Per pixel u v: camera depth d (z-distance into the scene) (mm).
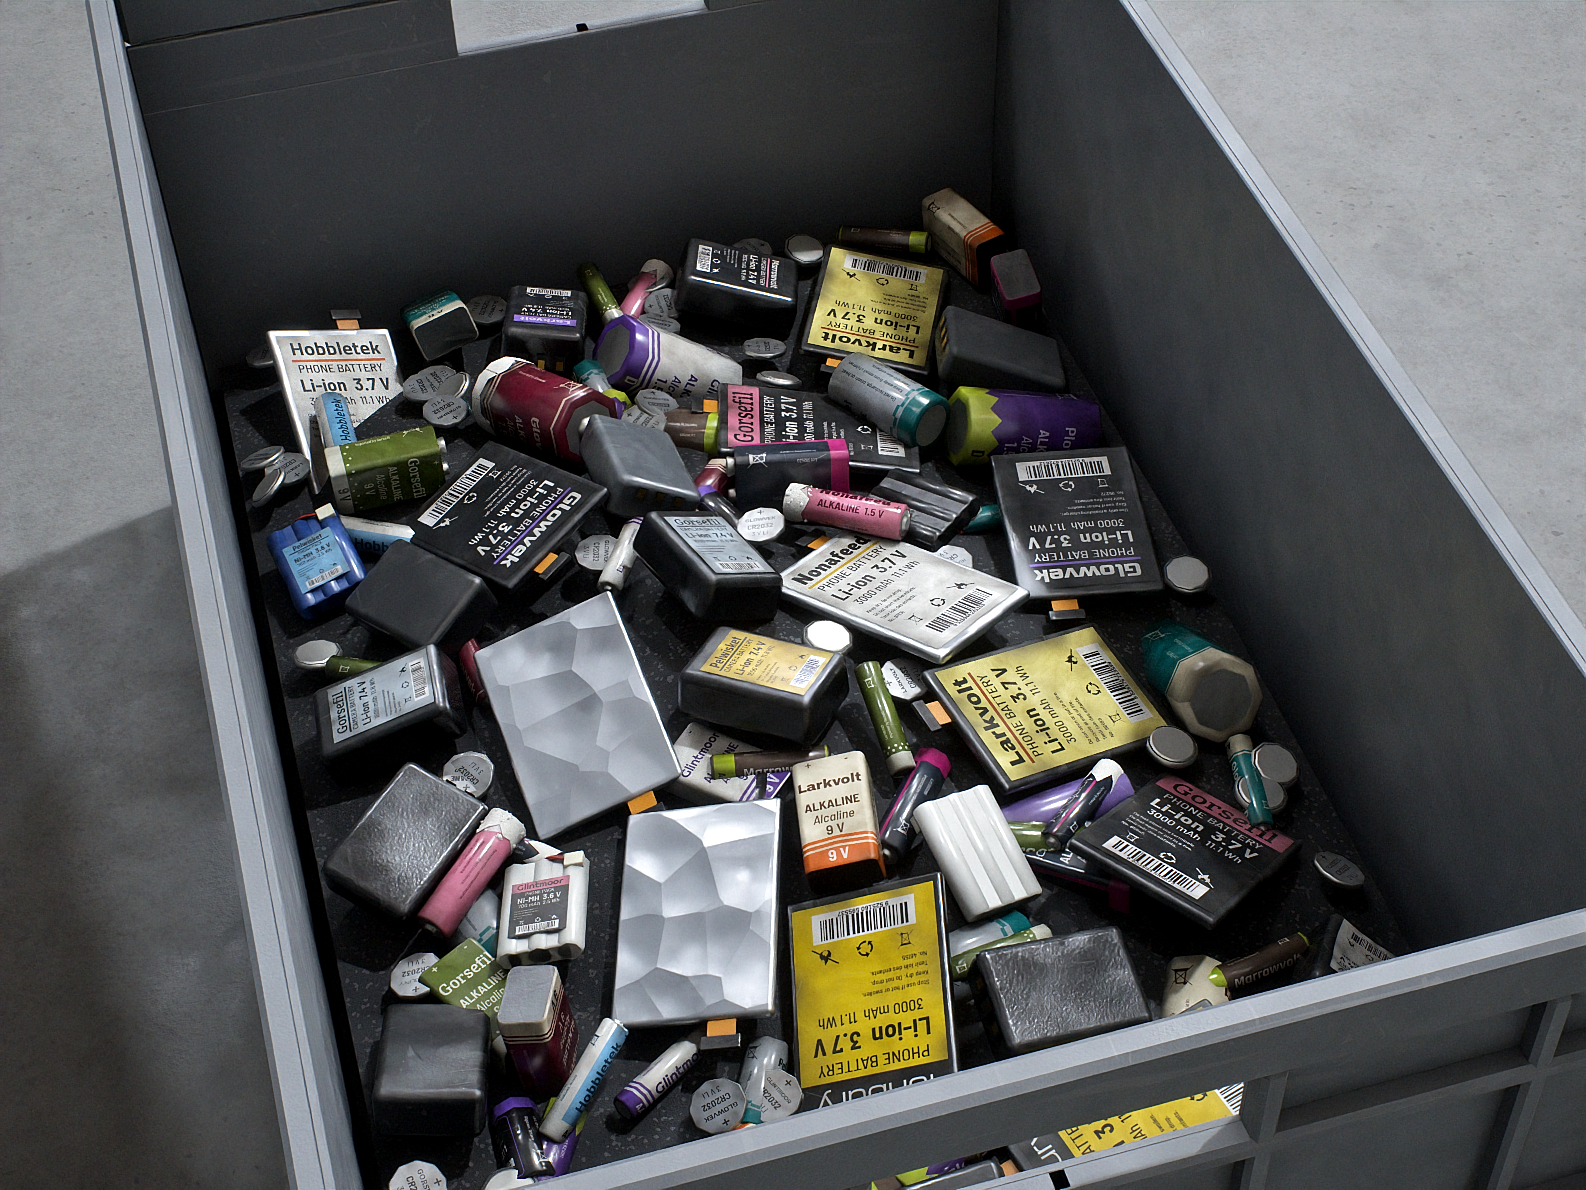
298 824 1034
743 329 1160
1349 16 1479
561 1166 840
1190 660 954
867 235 1185
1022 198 1177
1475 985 682
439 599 977
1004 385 1098
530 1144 842
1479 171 1374
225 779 733
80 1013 1016
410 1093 830
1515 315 1290
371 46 1072
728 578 948
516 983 858
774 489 1022
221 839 1076
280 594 1041
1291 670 975
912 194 1209
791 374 1135
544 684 951
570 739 937
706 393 1112
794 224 1202
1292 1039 675
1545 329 1282
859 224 1213
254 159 1094
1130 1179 704
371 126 1099
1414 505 836
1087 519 1021
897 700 940
